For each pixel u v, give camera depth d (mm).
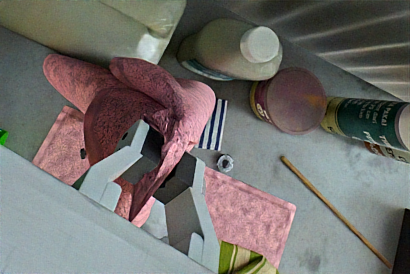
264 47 344
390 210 606
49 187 95
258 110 546
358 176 604
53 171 473
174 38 569
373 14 479
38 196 91
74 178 479
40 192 92
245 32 361
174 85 184
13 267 78
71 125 493
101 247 93
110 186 115
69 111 496
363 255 573
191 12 587
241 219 528
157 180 141
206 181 527
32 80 496
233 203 530
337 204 581
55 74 289
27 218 86
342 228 574
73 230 91
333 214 575
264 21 697
